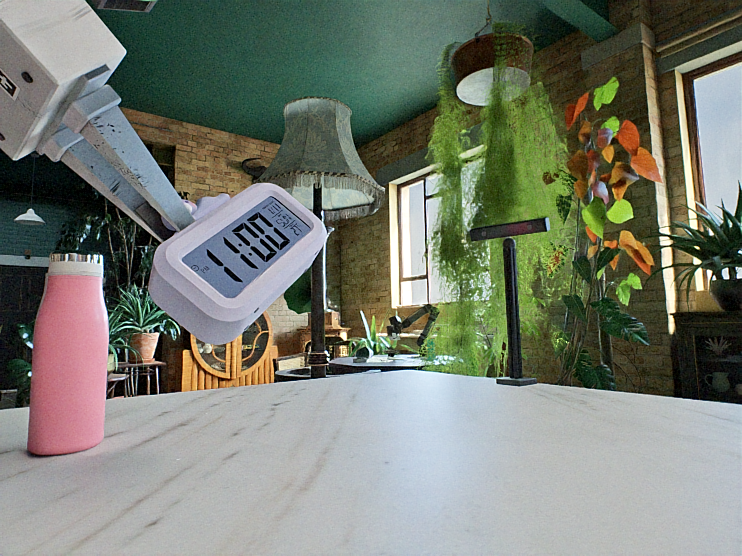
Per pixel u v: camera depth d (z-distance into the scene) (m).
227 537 0.290
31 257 8.062
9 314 7.807
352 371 3.175
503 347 3.559
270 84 4.858
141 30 3.937
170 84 4.822
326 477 0.400
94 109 0.282
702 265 2.715
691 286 3.229
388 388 0.937
